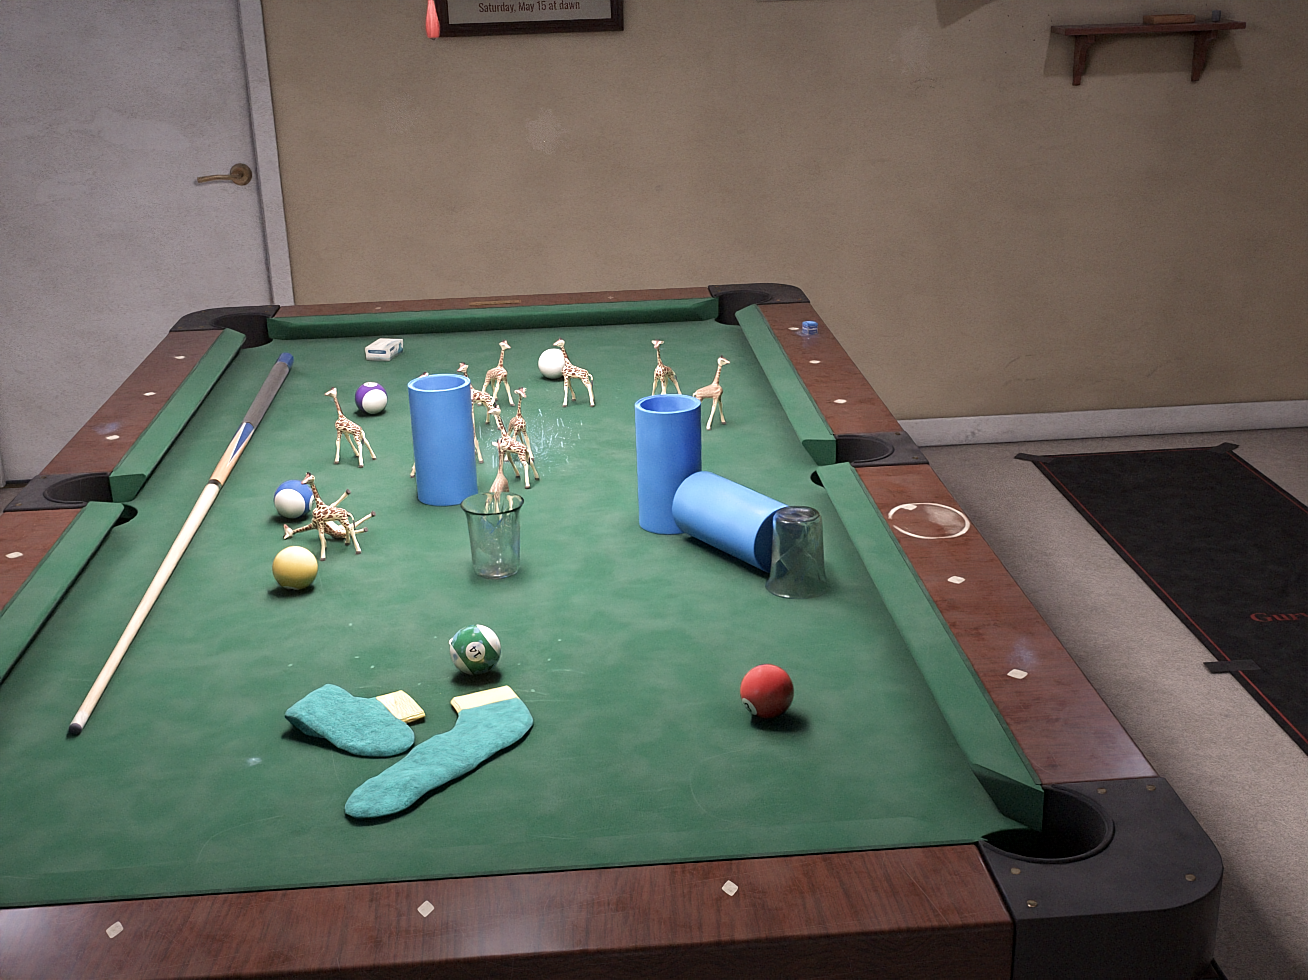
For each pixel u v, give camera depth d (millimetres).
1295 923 2486
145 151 4421
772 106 4423
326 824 1442
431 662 1757
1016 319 4692
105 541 2146
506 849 1318
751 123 4435
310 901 1254
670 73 4372
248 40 4247
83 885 1286
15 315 4553
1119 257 4649
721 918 1216
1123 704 3194
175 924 1230
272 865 1306
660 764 1527
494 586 1957
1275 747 3011
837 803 1450
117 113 4380
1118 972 1223
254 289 4577
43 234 4479
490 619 1863
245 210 4497
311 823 1444
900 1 4350
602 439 2510
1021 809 1402
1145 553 3934
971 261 4620
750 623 1830
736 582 1946
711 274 4577
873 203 4540
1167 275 4679
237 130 4419
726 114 4422
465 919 1225
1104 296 4687
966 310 4671
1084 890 1233
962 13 4373
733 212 4519
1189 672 3319
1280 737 3047
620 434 2533
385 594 1944
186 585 1990
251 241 4529
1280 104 4527
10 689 1725
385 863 1304
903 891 1242
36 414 4658
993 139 4501
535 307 3226
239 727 1625
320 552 2084
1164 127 4525
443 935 1206
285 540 2129
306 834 1427
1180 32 4435
